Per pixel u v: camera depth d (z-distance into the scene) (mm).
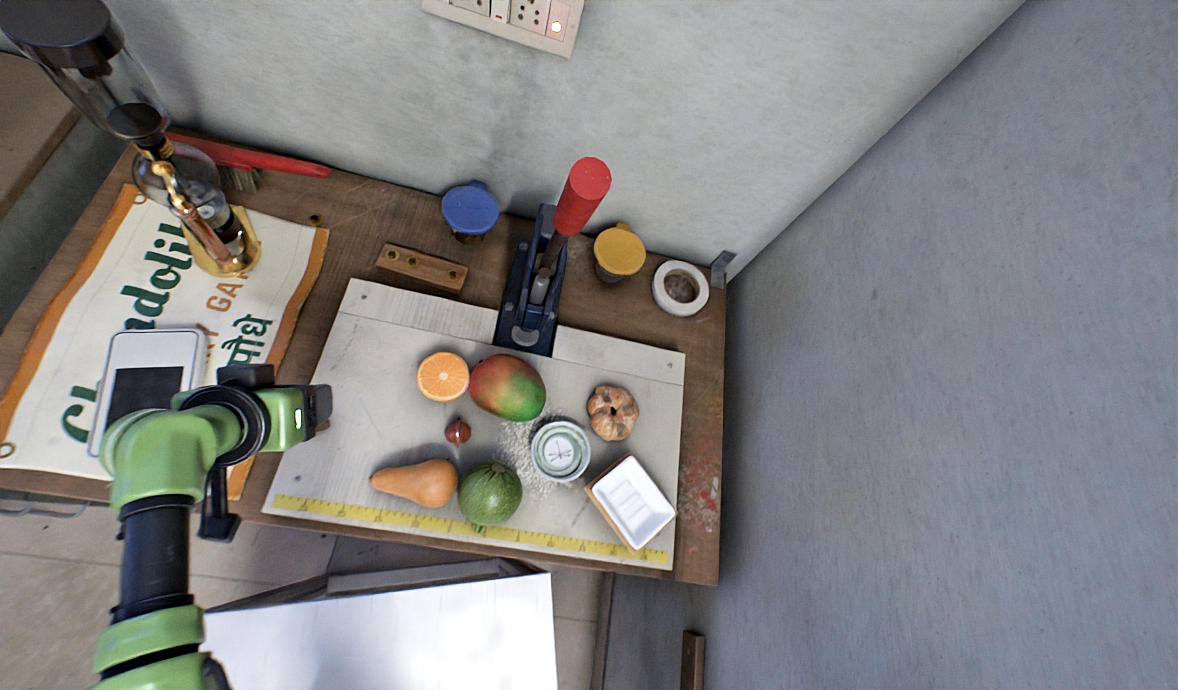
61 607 1161
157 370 678
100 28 473
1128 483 348
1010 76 510
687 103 680
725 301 1003
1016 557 408
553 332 881
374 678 658
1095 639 347
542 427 753
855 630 550
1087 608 355
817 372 714
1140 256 370
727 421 948
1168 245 355
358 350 748
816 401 702
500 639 711
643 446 808
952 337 510
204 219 713
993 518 432
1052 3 483
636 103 691
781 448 759
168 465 316
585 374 828
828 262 745
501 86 694
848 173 744
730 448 914
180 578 298
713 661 815
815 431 690
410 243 873
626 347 866
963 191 536
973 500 453
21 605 1145
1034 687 376
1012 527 415
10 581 1155
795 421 739
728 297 1066
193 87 772
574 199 327
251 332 752
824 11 547
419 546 1394
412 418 732
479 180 884
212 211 748
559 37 577
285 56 696
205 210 742
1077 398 390
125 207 770
